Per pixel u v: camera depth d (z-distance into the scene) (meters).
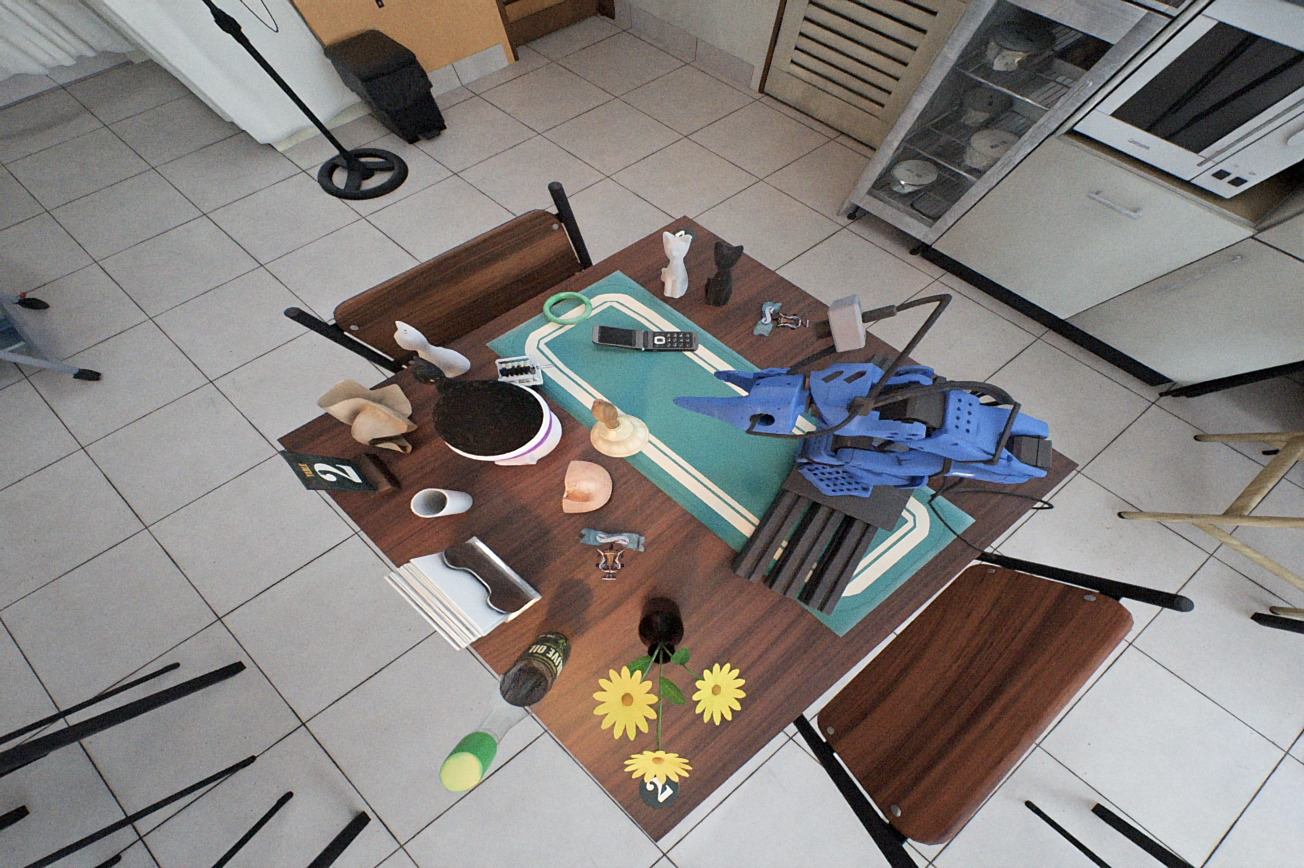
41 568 1.119
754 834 0.933
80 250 1.474
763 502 0.444
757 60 1.649
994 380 1.307
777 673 0.393
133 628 1.071
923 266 1.453
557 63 1.813
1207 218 0.884
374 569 1.119
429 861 0.917
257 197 1.556
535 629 0.405
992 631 0.412
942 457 0.282
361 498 0.448
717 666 0.234
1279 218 0.828
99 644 1.059
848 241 1.490
